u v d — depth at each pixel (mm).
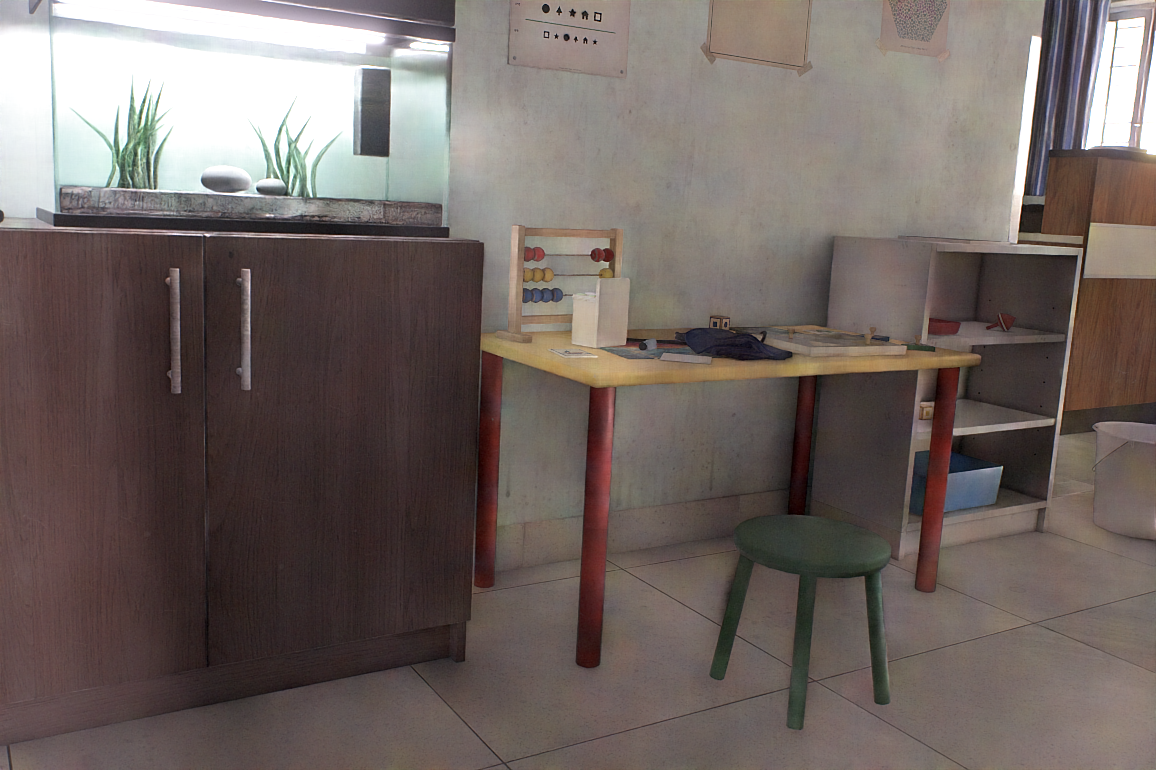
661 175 2298
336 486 1602
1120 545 2656
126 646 1478
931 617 2109
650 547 2445
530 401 2220
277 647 1596
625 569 2294
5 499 1366
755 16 2358
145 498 1458
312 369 1552
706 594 2170
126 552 1457
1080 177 3896
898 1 2577
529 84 2095
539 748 1526
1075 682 1841
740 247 2448
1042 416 2698
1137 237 4037
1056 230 3989
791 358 1964
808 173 2520
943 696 1761
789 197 2501
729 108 2364
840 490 2593
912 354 2114
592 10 2135
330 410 1577
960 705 1731
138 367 1424
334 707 1616
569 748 1530
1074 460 3602
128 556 1459
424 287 1623
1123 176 3931
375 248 1571
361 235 1630
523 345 1952
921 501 2501
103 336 1395
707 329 1999
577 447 2303
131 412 1429
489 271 2119
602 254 2104
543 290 2041
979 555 2518
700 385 2455
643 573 2275
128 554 1459
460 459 1706
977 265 2843
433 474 1685
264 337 1507
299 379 1544
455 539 1726
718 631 1984
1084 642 2021
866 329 2497
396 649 1754
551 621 1990
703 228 2383
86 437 1405
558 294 2054
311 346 1545
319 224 1592
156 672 1506
